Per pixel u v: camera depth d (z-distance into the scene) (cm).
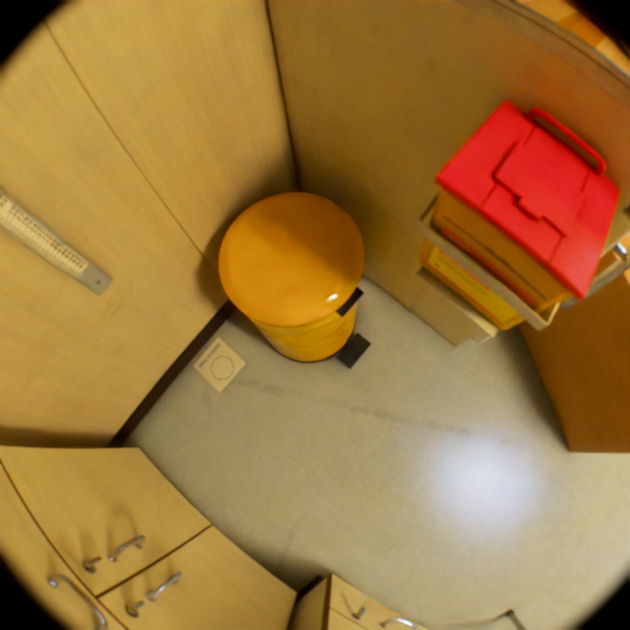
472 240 32.9
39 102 26.4
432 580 83.0
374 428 98.0
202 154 57.6
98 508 52.1
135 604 34.1
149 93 39.7
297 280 64.3
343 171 71.5
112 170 44.0
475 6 23.9
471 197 28.1
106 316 63.0
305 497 93.3
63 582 28.6
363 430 98.0
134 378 85.4
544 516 85.4
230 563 71.1
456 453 94.3
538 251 26.5
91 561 35.4
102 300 59.5
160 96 41.6
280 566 87.2
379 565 85.9
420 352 103.2
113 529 50.4
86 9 21.8
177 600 44.9
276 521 91.5
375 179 66.1
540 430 93.9
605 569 74.1
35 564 26.9
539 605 74.5
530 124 30.7
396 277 95.3
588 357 72.5
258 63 51.1
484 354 101.8
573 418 85.1
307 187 89.0
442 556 85.3
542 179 28.0
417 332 104.9
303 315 63.9
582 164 29.1
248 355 105.6
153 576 46.7
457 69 33.4
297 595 82.0
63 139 33.2
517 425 95.0
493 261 32.9
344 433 98.0
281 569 86.9
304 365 104.0
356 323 106.6
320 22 39.4
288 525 91.0
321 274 64.6
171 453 98.1
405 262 85.0
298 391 102.0
